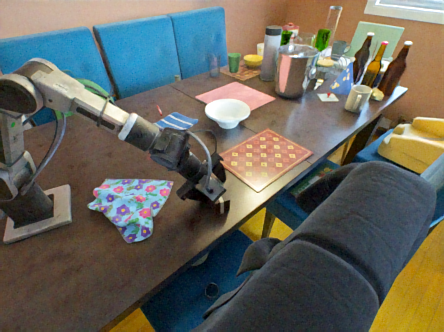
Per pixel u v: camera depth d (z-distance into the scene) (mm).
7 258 556
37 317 465
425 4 1752
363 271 269
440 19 1684
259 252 521
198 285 768
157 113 1050
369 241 289
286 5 2431
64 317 465
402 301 1162
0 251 569
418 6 1782
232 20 2088
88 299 489
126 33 1280
